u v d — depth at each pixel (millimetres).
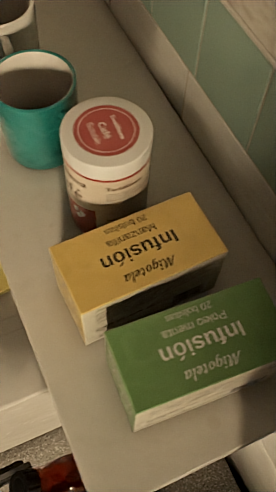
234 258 518
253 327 405
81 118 440
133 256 431
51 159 545
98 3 692
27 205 541
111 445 432
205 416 445
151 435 437
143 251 434
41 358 465
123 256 431
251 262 516
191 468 426
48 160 545
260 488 846
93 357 467
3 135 541
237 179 529
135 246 436
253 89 442
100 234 440
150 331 401
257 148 471
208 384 383
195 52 514
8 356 740
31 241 521
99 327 449
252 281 423
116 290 417
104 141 429
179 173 565
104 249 434
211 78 503
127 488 418
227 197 552
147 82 627
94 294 414
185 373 386
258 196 501
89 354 468
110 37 662
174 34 543
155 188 555
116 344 396
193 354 393
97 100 451
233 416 446
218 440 436
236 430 441
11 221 531
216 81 496
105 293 415
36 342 472
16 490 544
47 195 547
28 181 555
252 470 851
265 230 513
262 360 393
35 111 480
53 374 459
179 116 608
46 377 458
